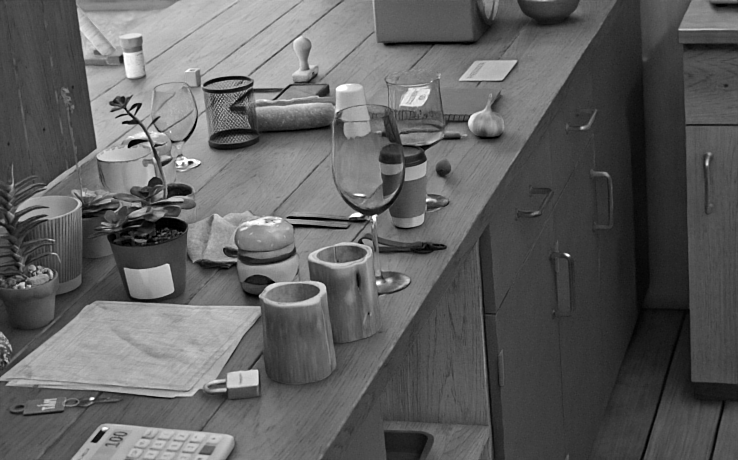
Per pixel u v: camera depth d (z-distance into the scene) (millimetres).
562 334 3244
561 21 3455
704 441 3732
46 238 2178
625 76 3928
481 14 3346
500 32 3415
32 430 1906
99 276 2337
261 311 1974
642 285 4255
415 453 2690
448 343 2731
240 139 2869
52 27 2716
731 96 3585
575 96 3326
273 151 2801
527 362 2940
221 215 2529
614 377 3859
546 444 3117
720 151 3633
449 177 2605
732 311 3753
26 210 2159
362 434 2036
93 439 1826
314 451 1805
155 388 1974
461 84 3083
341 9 3722
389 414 2806
